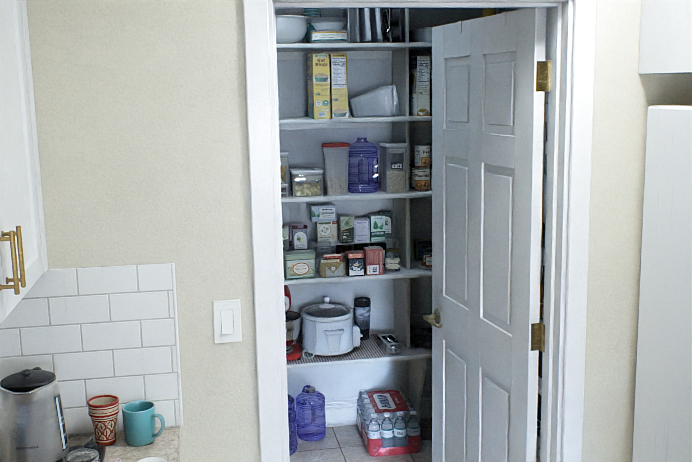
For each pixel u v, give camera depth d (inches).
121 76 82.14
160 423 88.44
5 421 75.85
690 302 84.03
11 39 73.98
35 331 84.51
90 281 84.65
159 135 83.74
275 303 88.13
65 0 80.07
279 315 89.08
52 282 83.99
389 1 86.36
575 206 92.33
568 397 96.17
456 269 120.73
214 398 89.35
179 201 85.19
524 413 102.60
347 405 177.44
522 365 102.28
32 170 78.84
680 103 93.16
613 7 89.90
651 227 90.66
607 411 98.10
